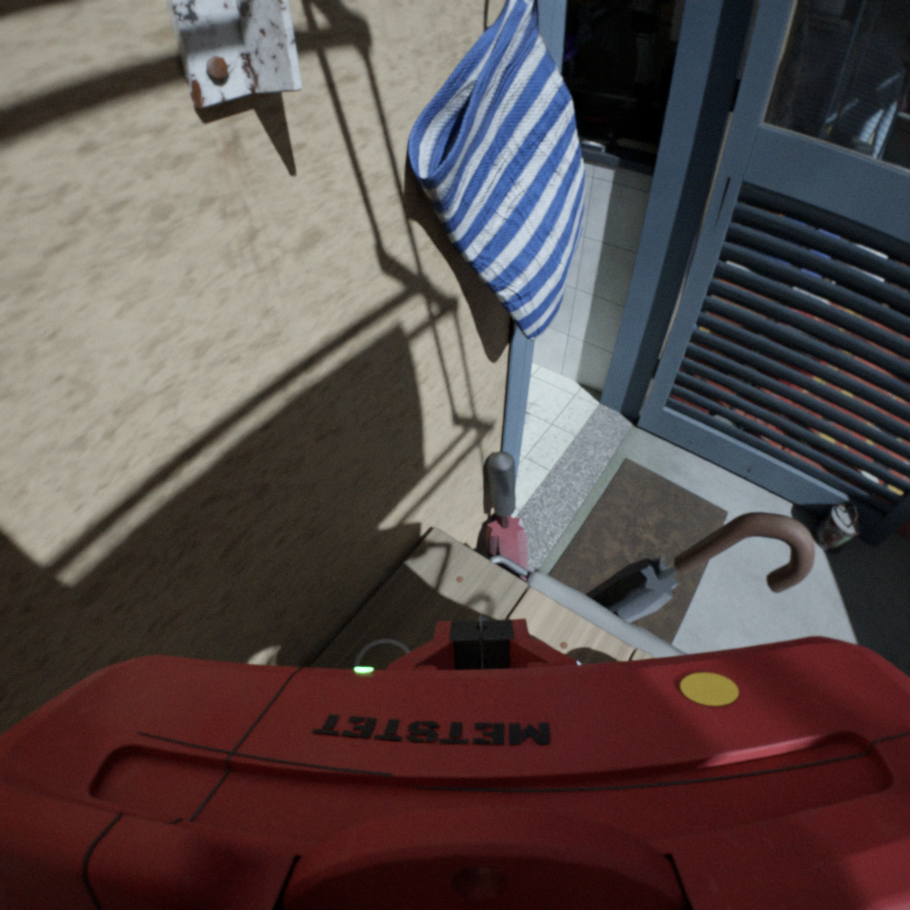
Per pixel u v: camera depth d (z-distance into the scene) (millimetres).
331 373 284
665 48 2498
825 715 71
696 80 887
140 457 197
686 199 1104
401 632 437
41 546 169
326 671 109
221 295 196
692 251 1228
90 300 148
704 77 871
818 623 1166
